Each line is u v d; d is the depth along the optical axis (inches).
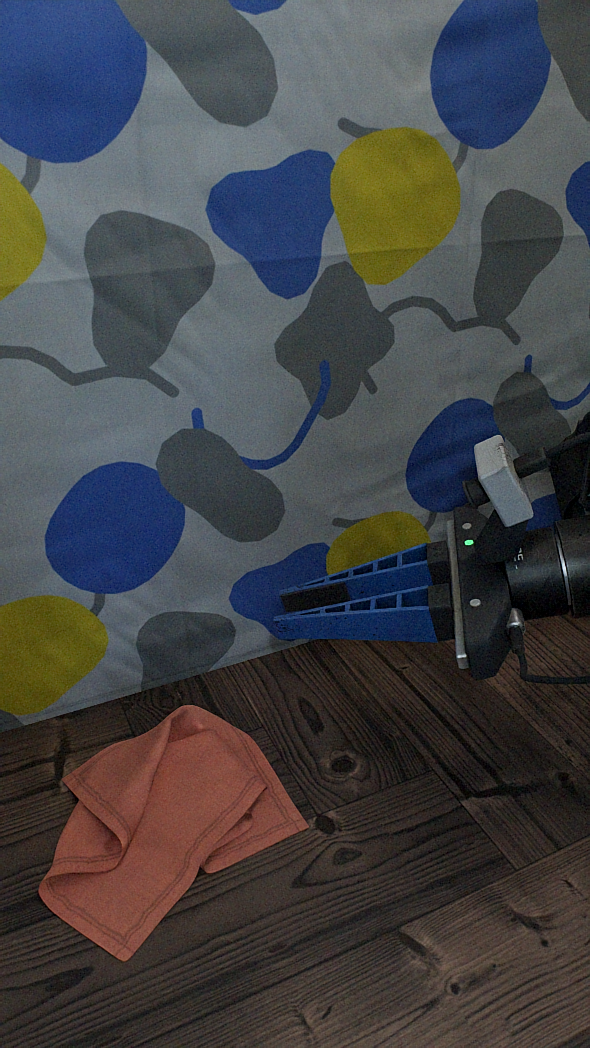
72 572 20.14
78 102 15.45
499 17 18.45
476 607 15.85
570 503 17.33
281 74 16.90
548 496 26.88
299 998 14.78
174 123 16.41
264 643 24.14
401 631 17.10
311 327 20.01
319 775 19.91
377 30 17.36
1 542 18.92
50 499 18.99
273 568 22.98
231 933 16.02
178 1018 14.45
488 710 22.00
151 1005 14.67
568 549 15.96
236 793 18.66
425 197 19.77
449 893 16.80
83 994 14.85
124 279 17.43
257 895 16.82
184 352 18.82
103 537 20.08
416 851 17.80
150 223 17.13
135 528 20.38
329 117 17.79
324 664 23.92
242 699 22.53
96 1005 14.66
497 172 20.35
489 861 17.52
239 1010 14.58
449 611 16.41
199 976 15.19
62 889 16.89
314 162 18.12
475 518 18.48
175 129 16.48
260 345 19.61
